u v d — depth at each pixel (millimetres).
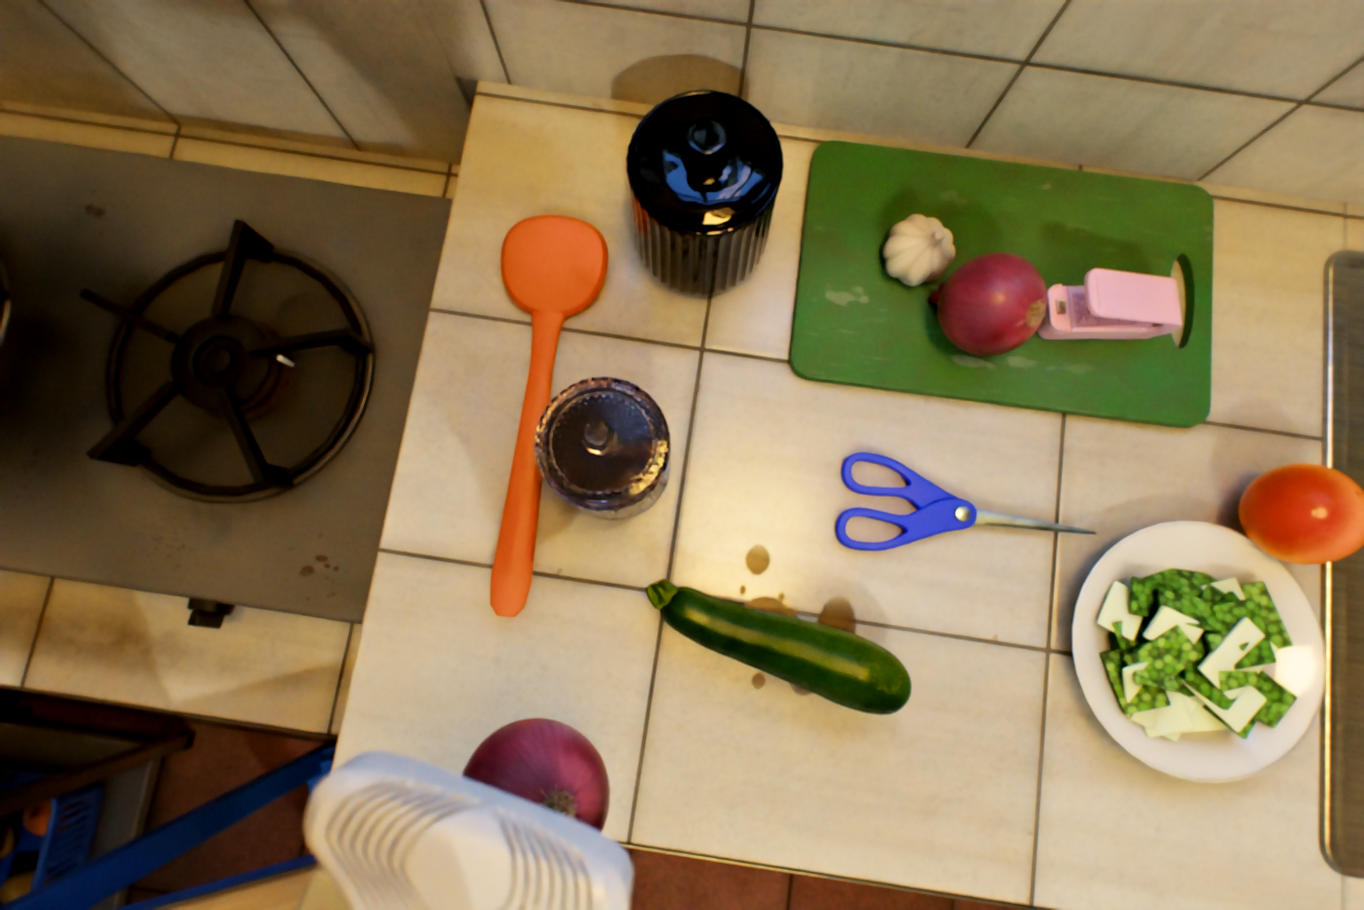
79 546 567
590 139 579
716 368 550
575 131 580
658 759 506
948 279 508
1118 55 463
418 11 518
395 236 609
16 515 570
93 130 728
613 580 525
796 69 519
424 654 515
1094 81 488
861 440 543
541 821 186
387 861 176
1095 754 509
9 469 576
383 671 513
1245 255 568
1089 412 537
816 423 544
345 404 584
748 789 503
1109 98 501
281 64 604
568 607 521
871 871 495
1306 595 505
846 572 527
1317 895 495
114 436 534
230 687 645
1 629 651
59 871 1073
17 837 1142
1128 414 536
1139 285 505
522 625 519
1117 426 546
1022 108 524
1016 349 543
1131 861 498
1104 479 539
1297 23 420
